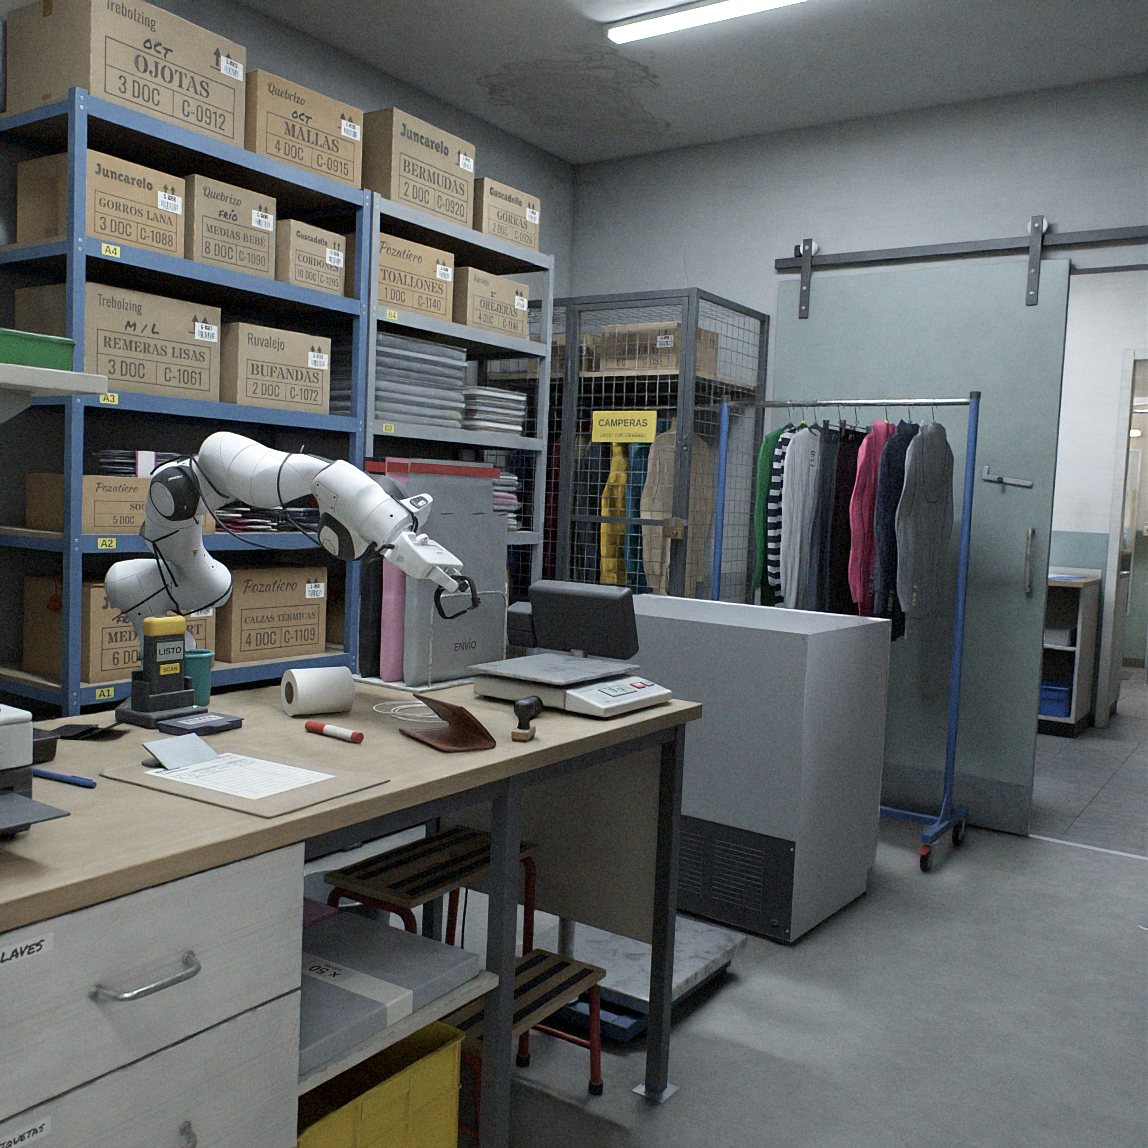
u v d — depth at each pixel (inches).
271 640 132.74
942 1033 99.85
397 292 145.54
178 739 61.81
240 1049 50.48
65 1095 43.36
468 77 163.20
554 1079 89.11
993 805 163.22
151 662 70.35
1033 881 142.40
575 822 91.37
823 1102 87.42
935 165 167.19
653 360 171.69
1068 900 135.91
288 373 130.77
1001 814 162.62
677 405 163.82
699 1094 87.80
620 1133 81.94
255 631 130.76
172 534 87.38
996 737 162.71
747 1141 81.63
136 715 69.88
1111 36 139.86
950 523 157.86
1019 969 114.64
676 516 164.53
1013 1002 106.82
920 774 169.19
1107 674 247.32
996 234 162.54
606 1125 82.91
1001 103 161.55
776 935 118.16
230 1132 50.36
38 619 116.55
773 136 181.79
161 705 70.54
